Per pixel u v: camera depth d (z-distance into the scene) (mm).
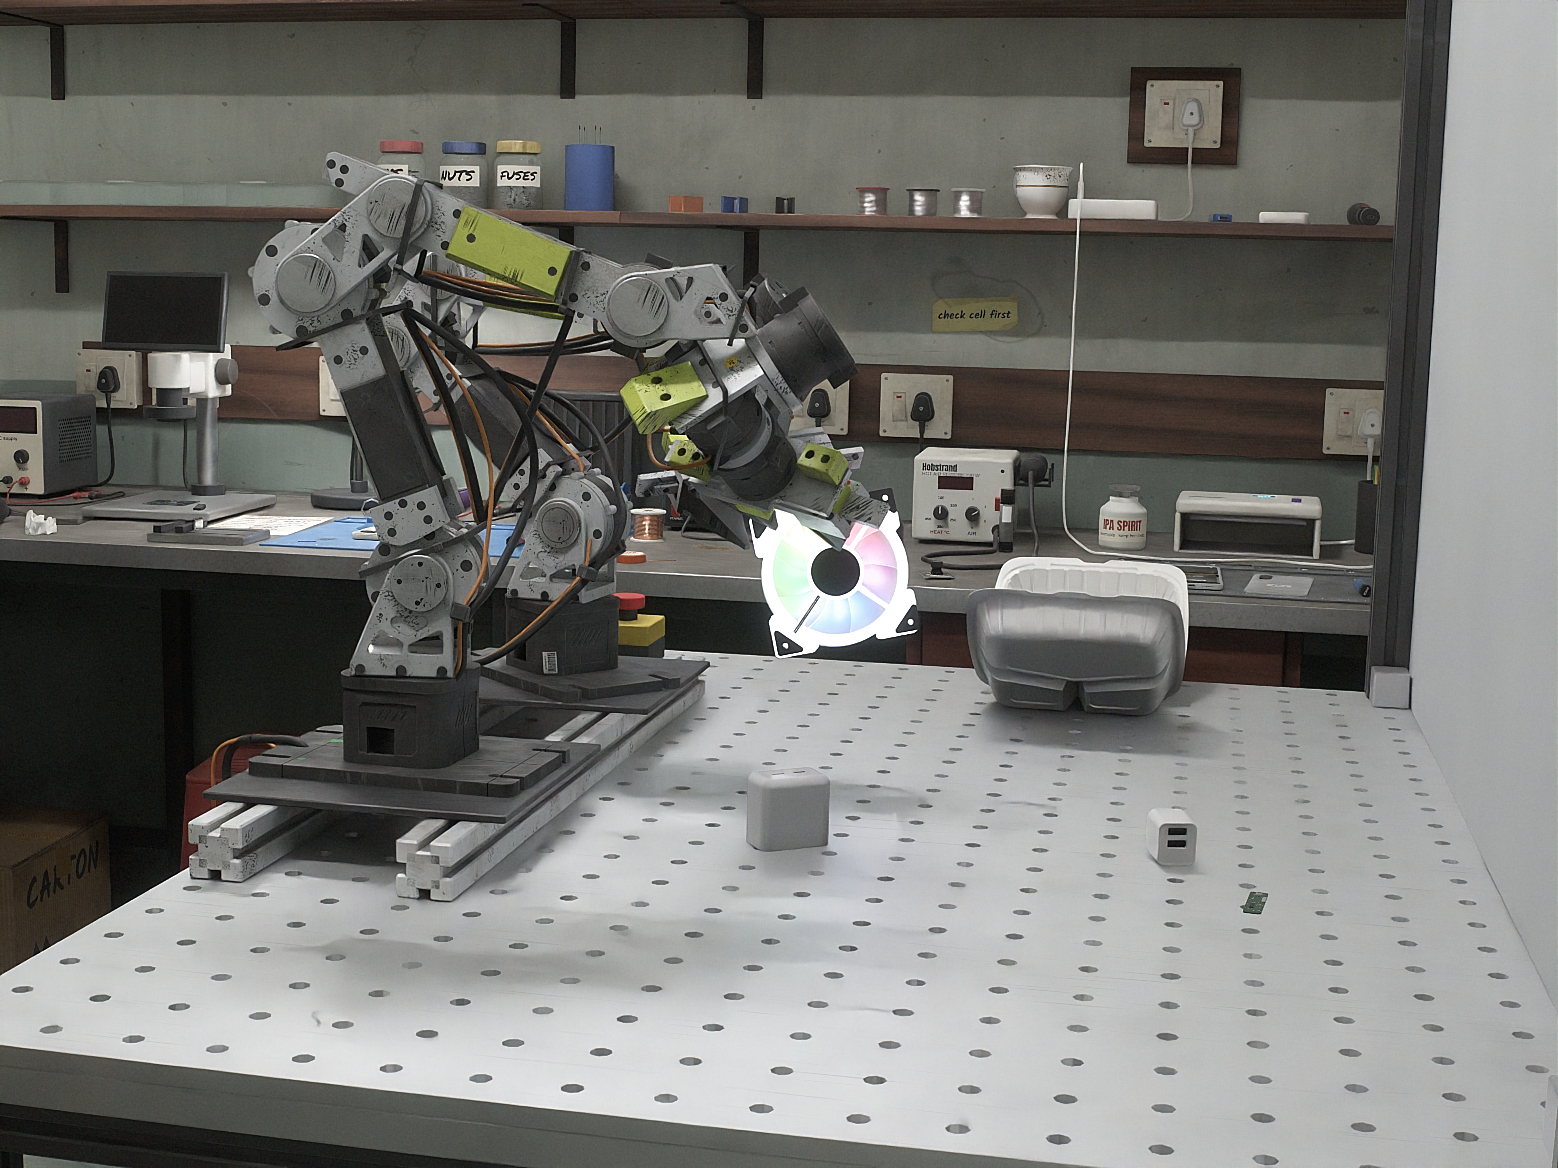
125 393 3362
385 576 1475
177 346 2954
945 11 2970
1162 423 3049
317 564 2639
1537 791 1291
